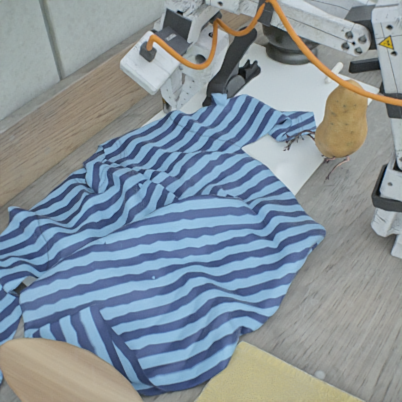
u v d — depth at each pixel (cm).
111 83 61.0
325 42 35.7
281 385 38.1
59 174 58.3
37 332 41.8
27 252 49.9
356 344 41.7
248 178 55.0
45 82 57.3
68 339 41.4
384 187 42.0
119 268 46.3
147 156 58.5
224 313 41.2
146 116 65.0
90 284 45.2
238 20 78.6
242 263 46.4
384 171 47.1
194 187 54.7
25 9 50.5
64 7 54.6
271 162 57.5
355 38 34.3
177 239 48.1
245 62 72.2
